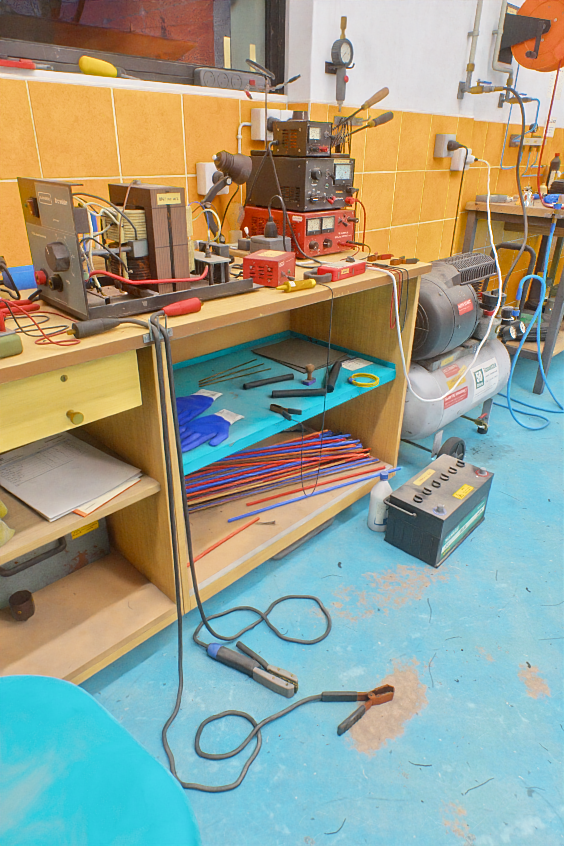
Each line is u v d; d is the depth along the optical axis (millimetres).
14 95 1186
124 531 1356
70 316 1016
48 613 1241
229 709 1180
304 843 957
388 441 1824
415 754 1101
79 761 568
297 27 1616
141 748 586
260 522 1544
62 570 1334
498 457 2163
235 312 1071
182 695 1207
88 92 1290
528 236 3383
